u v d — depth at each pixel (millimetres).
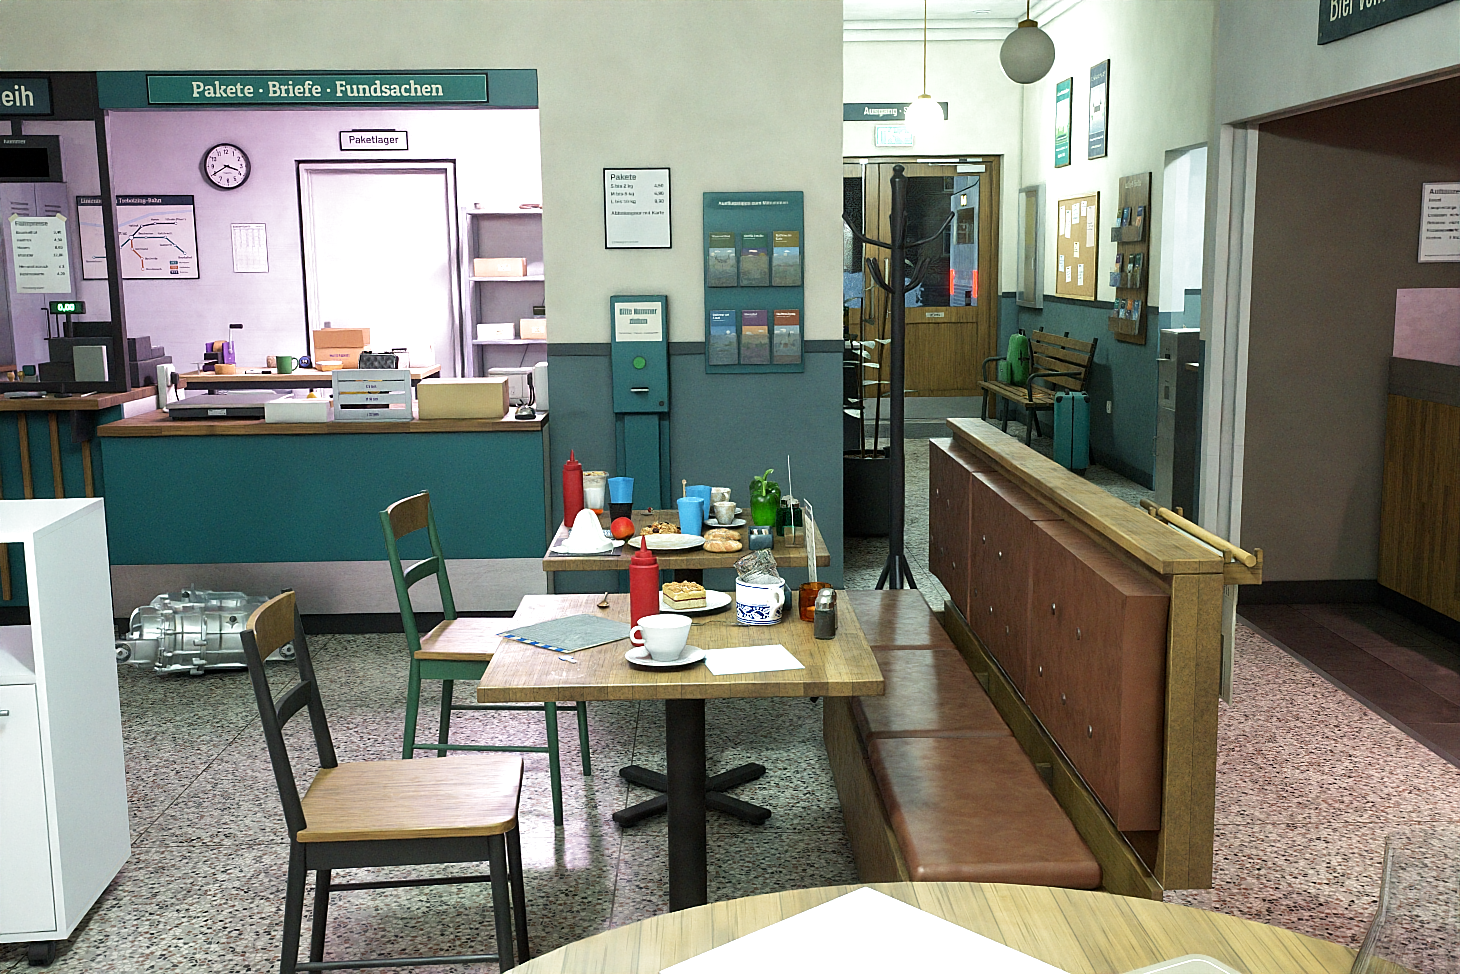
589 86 5871
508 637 2870
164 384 6399
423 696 5094
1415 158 5992
